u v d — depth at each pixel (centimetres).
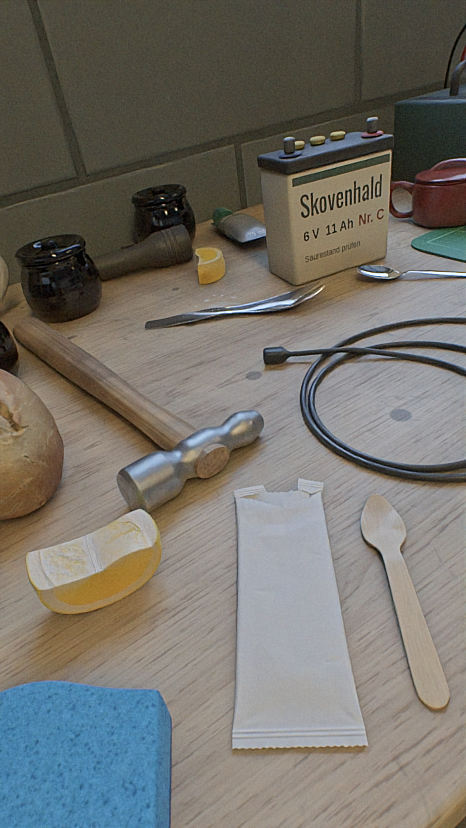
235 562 25.8
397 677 20.0
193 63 67.5
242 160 77.7
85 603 23.8
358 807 16.9
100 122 64.9
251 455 32.3
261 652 21.1
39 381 44.5
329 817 16.8
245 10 67.9
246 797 17.6
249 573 24.4
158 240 60.9
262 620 22.3
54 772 16.7
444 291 46.7
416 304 45.5
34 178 63.8
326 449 31.6
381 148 48.2
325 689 19.7
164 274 61.7
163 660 22.1
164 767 17.4
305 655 20.8
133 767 16.5
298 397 36.6
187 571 25.8
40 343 45.7
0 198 63.0
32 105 60.2
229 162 76.5
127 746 17.0
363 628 21.9
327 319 45.7
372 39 79.7
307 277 52.4
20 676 22.5
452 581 23.0
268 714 19.5
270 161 47.7
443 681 19.4
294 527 26.3
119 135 66.7
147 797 15.8
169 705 20.5
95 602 24.1
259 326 46.6
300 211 48.3
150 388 40.7
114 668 22.2
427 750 17.9
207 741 19.2
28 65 58.2
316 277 52.8
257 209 79.4
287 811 17.1
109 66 62.6
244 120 74.8
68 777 16.6
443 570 23.6
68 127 63.4
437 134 67.8
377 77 83.3
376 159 48.7
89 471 33.4
